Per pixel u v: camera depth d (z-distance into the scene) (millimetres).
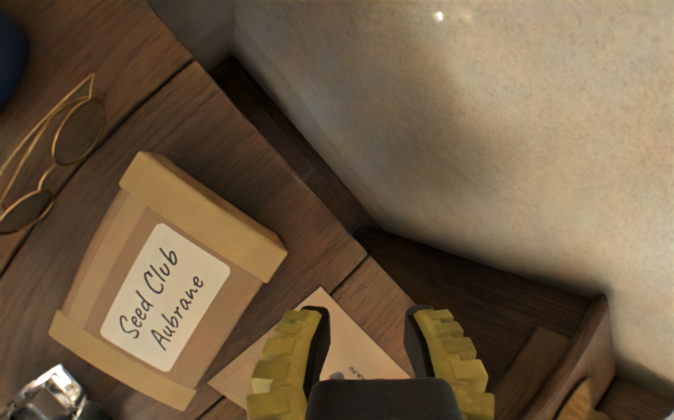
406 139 441
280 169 192
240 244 147
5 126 119
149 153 130
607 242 247
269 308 194
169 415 168
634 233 208
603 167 202
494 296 436
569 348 266
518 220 362
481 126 298
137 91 156
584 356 256
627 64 131
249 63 709
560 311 329
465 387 74
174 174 135
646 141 151
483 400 67
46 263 136
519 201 334
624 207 204
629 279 244
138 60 154
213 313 143
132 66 153
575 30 147
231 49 714
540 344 315
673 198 151
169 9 360
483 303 445
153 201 130
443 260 597
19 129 124
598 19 128
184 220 136
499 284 447
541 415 233
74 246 144
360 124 519
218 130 176
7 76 105
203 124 173
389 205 729
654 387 291
